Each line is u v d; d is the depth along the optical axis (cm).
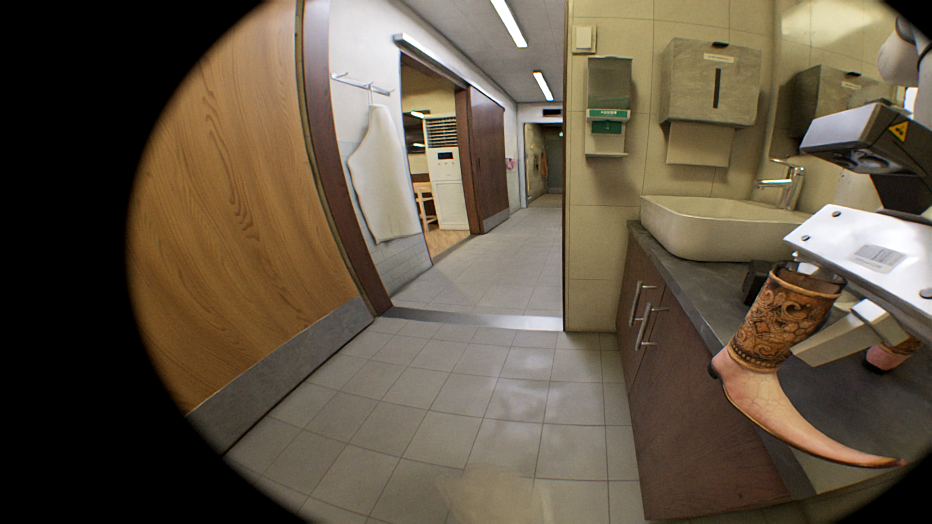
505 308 135.9
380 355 91.9
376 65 103.2
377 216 129.5
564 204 86.2
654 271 55.3
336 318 91.5
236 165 49.8
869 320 8.1
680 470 27.1
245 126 49.1
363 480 41.0
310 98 68.3
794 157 59.5
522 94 336.3
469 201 268.0
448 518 35.6
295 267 74.1
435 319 122.0
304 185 75.3
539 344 107.2
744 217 69.4
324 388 69.5
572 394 79.9
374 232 128.3
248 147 52.0
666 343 43.6
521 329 117.7
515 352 101.3
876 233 9.7
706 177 79.6
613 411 72.5
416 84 248.7
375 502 35.9
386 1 88.1
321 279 85.6
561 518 38.1
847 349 9.5
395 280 148.1
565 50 61.4
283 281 69.0
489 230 302.0
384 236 135.8
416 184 302.1
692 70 55.0
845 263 10.4
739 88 56.2
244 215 54.8
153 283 30.7
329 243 89.6
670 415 35.9
